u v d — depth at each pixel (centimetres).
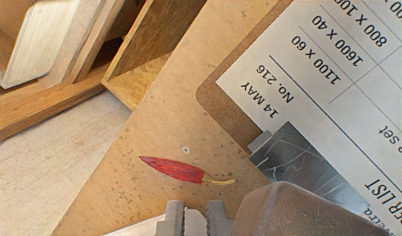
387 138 26.4
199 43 29.8
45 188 71.8
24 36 67.3
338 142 27.9
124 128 35.9
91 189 40.8
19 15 80.0
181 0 87.3
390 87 25.2
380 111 26.0
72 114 88.7
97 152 85.2
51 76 84.4
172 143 34.4
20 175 70.7
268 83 28.3
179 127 33.4
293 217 6.2
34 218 66.6
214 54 29.6
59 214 69.8
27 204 67.6
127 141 36.3
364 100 26.1
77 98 86.4
